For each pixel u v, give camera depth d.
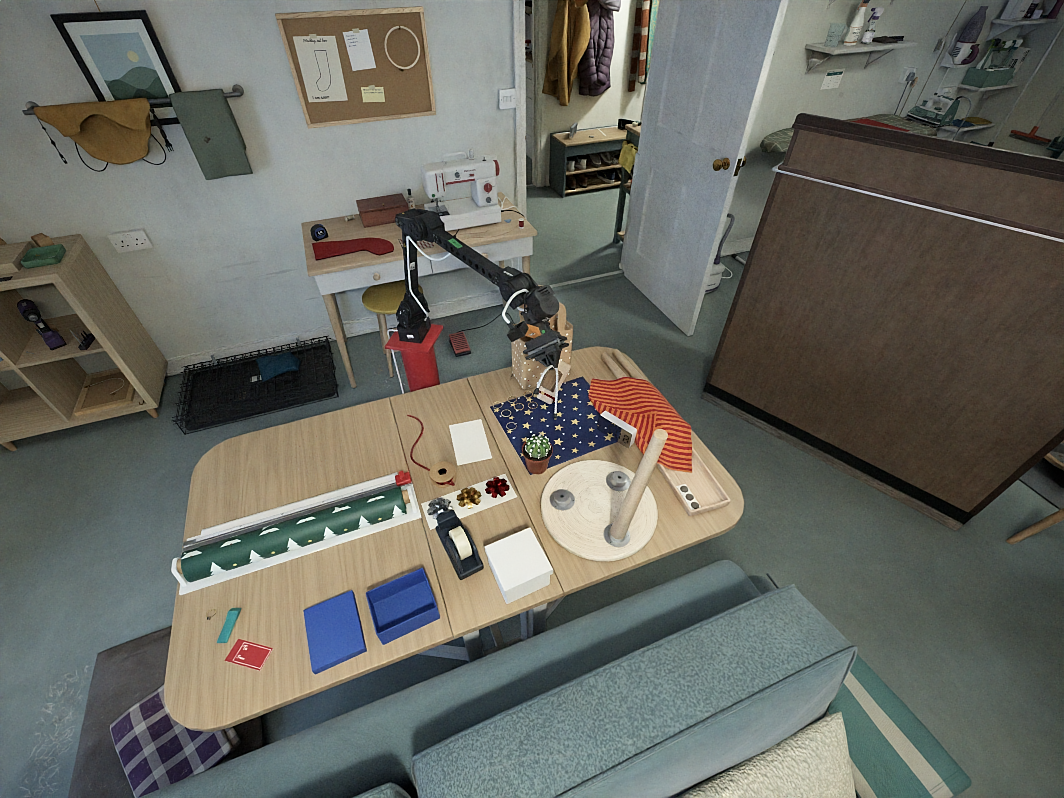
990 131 3.755
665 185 2.857
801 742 0.865
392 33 2.150
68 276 2.006
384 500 1.204
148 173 2.167
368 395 2.660
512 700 0.904
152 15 1.858
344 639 1.020
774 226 1.919
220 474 1.358
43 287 2.304
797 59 2.941
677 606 1.027
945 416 1.848
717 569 1.091
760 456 2.342
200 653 1.022
